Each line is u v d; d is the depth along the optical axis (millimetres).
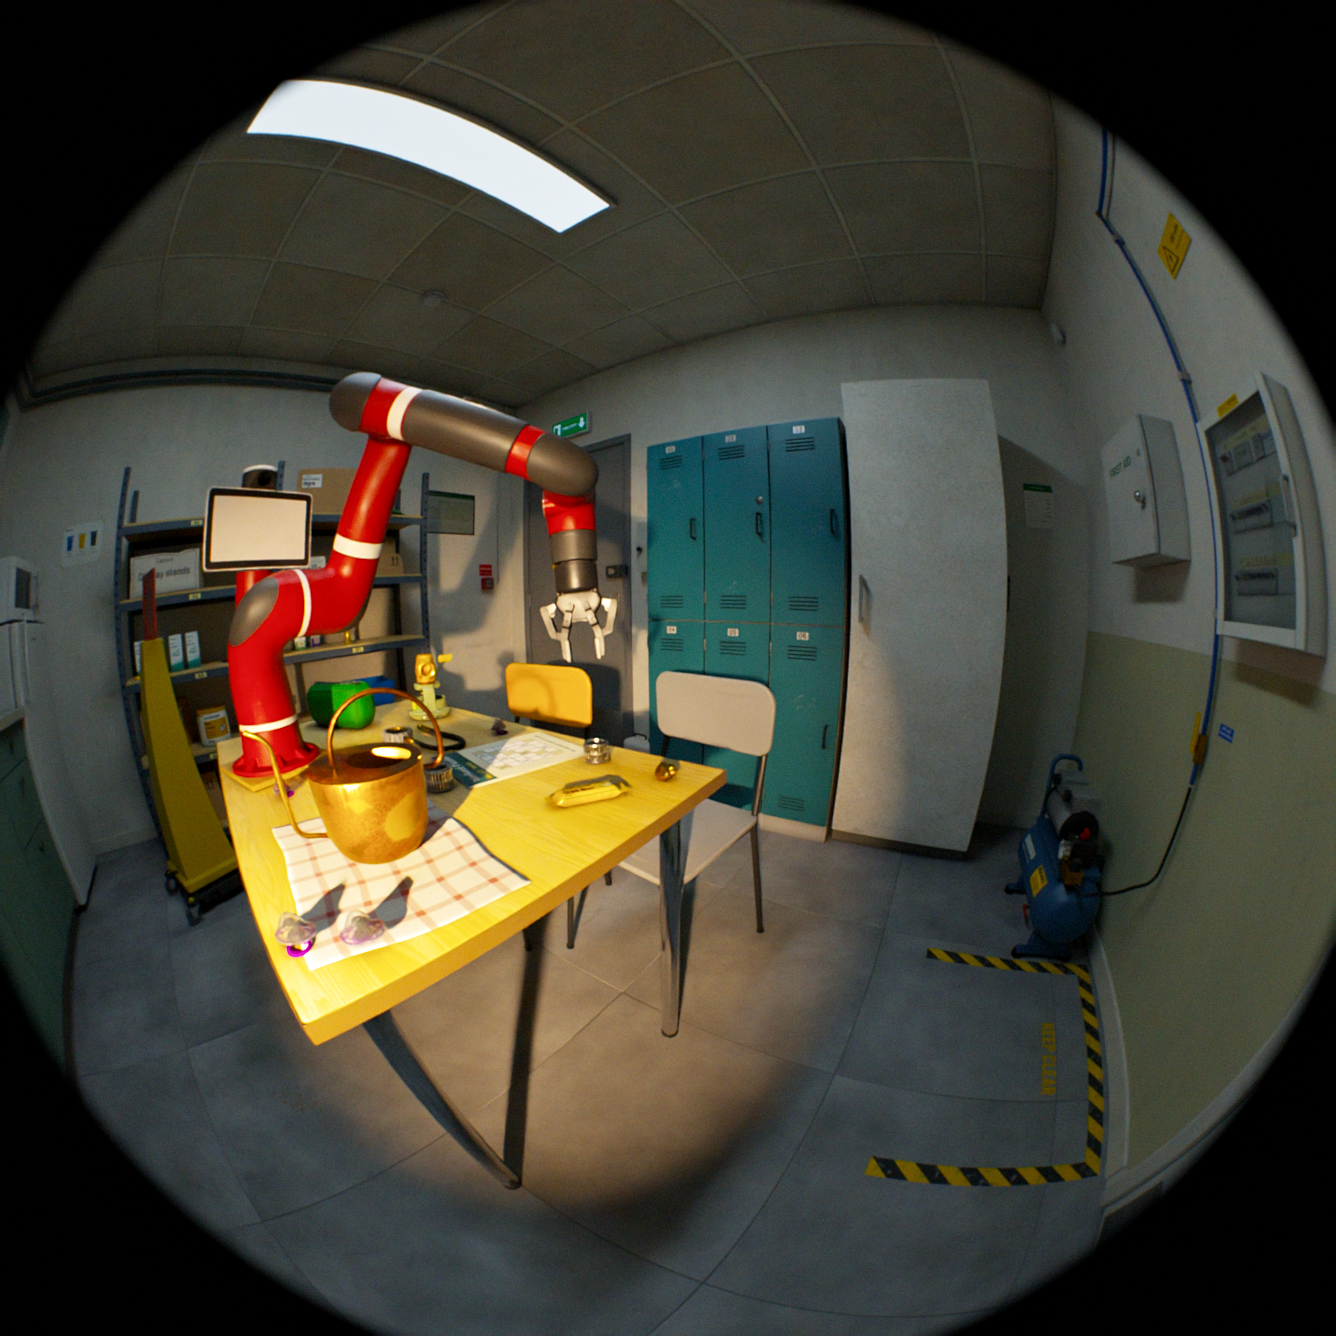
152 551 1125
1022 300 1060
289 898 332
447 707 1120
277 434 1606
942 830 1488
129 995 347
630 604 2708
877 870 1540
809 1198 384
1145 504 613
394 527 2311
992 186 458
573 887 453
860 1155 463
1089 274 486
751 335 1961
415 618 2669
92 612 835
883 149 501
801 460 1550
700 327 1990
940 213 739
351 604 738
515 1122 581
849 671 1622
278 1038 584
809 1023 875
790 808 1831
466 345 1961
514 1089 672
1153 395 494
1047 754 1563
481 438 533
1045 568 1457
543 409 2867
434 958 305
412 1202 301
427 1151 447
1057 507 1359
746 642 1823
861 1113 573
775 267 1379
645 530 2476
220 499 485
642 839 561
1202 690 511
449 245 1064
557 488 600
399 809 424
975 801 1403
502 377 2464
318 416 1790
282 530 639
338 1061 603
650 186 885
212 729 1345
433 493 2616
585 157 697
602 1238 315
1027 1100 430
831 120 427
